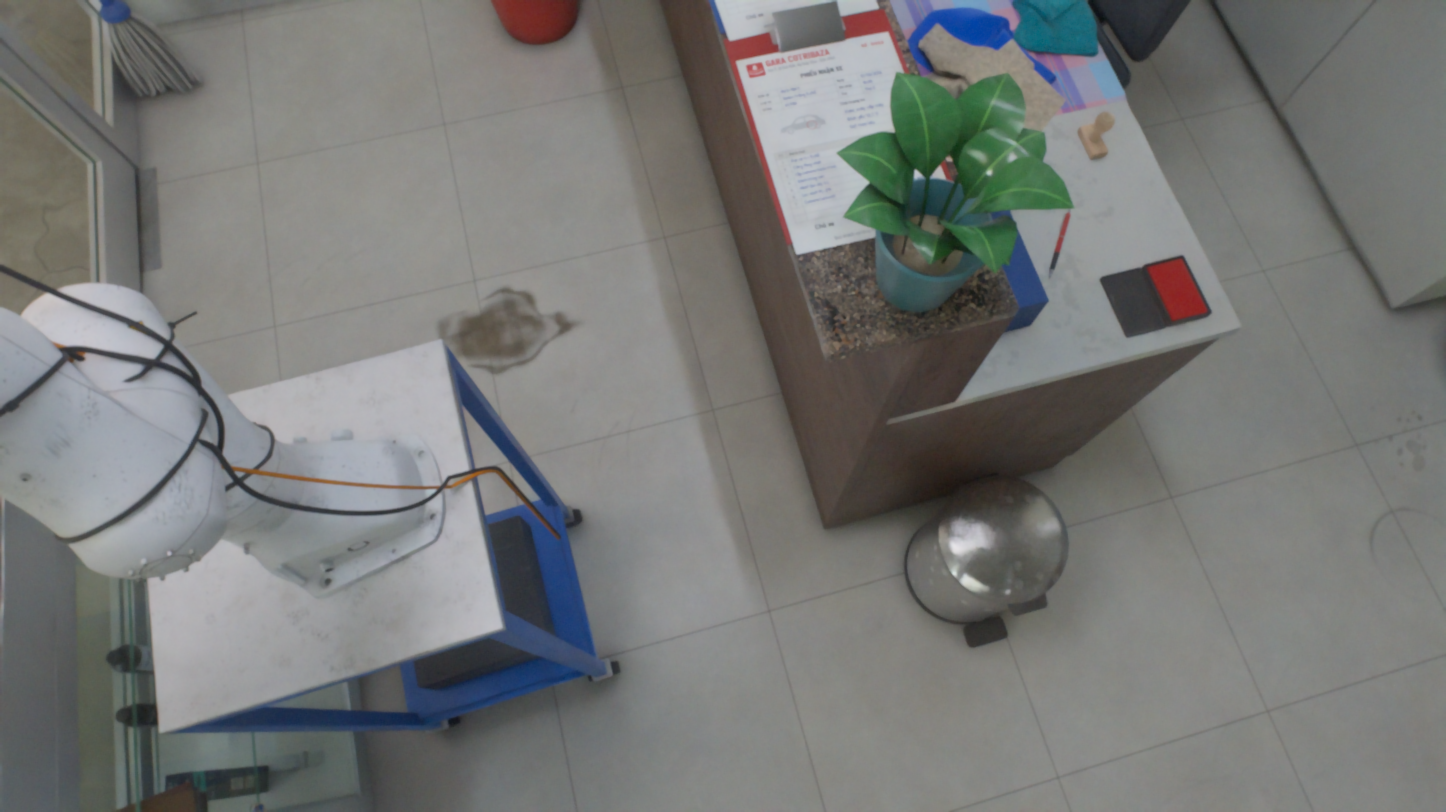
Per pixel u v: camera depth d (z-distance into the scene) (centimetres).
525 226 226.4
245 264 220.8
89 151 210.1
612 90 241.8
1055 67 153.7
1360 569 200.6
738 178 195.8
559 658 135.1
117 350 67.0
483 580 98.9
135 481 62.3
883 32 115.2
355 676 97.5
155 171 229.4
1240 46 251.5
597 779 181.8
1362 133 212.6
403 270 221.3
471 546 100.2
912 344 103.8
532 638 112.1
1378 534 203.5
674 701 187.4
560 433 207.4
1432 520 205.0
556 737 184.4
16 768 88.3
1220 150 239.5
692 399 211.1
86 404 59.7
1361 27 205.8
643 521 200.6
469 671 158.0
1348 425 212.7
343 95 239.1
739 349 215.9
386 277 220.5
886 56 113.8
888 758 184.5
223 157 231.5
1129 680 191.0
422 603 97.9
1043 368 134.0
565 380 212.1
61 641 98.9
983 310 101.9
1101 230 142.6
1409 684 192.1
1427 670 193.2
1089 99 151.5
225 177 229.4
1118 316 136.4
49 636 97.2
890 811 181.0
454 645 97.7
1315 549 202.0
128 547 62.7
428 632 96.9
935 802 181.8
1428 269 204.4
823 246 103.8
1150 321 136.8
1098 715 188.4
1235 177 236.6
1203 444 210.2
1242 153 239.4
